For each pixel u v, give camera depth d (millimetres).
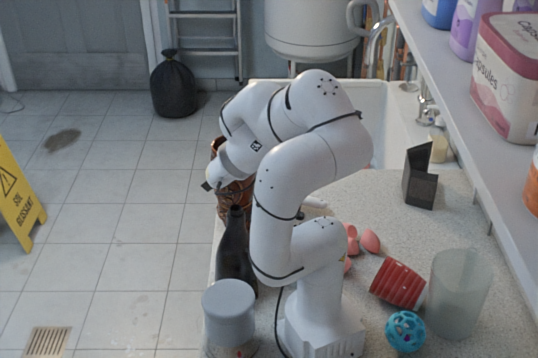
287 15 3124
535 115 753
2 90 3978
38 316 2364
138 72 3904
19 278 2537
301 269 930
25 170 3206
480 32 840
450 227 1405
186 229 2802
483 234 1384
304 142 806
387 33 2607
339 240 971
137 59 3851
